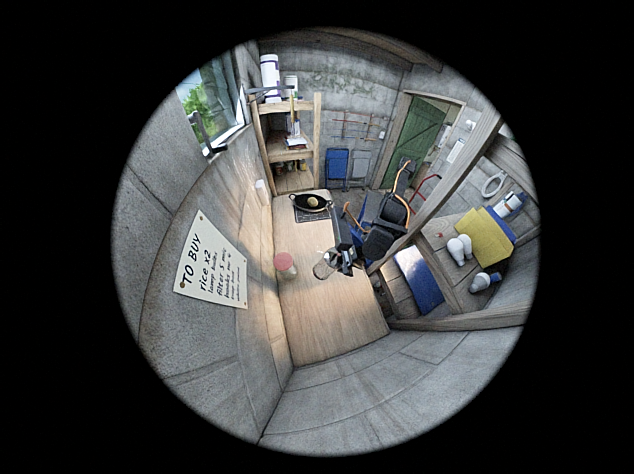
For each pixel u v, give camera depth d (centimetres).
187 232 13.9
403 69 85.6
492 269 32.5
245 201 41.9
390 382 19.1
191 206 15.1
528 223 40.8
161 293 7.9
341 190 263.7
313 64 79.3
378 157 219.9
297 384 28.6
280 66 73.9
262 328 31.9
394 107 136.7
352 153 199.6
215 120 40.6
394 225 27.9
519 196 42.5
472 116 56.0
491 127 9.6
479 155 14.9
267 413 14.1
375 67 86.7
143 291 5.8
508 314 11.5
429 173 132.7
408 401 11.7
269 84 45.1
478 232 33.0
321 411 15.4
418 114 136.5
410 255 76.3
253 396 14.2
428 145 192.8
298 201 100.7
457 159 19.1
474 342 15.6
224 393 9.4
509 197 34.5
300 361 45.3
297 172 133.2
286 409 16.7
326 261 38.2
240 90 34.2
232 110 39.3
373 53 65.0
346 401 17.3
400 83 104.3
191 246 14.3
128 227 5.1
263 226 62.8
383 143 193.2
